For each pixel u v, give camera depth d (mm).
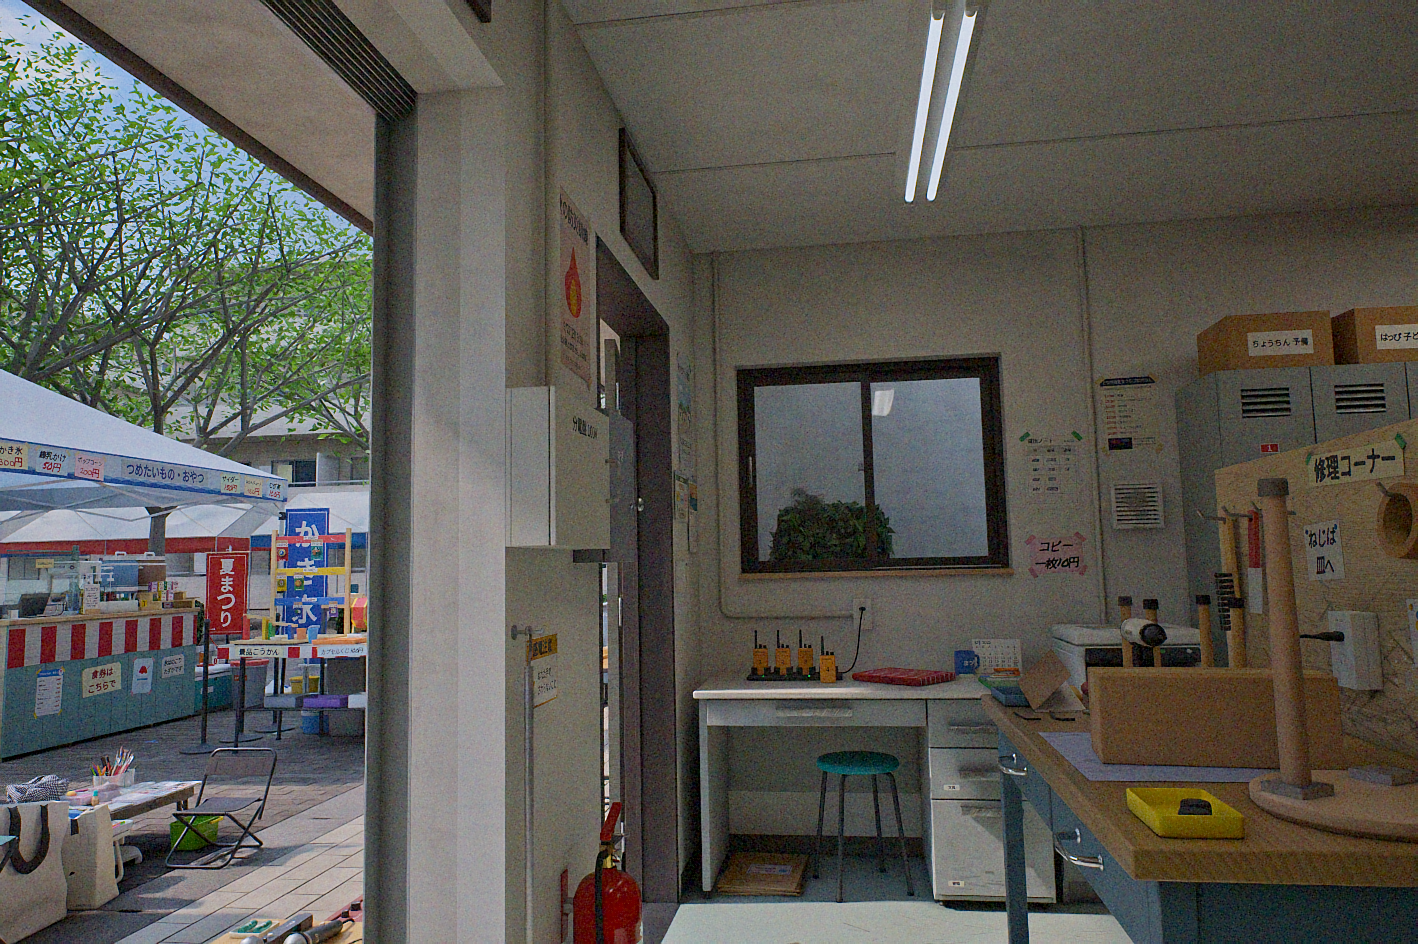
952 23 2322
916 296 3957
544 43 2067
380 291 1884
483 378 1808
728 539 3973
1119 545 3746
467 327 1823
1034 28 2423
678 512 3512
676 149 3083
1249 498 1980
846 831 3791
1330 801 1097
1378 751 1470
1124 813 1146
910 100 2739
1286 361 3331
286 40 3122
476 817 1728
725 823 3723
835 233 3901
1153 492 3719
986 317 3907
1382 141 3136
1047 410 3836
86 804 3943
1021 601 3779
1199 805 1084
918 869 3591
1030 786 1766
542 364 2027
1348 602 1599
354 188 4335
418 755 1755
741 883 3388
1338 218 3745
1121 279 3843
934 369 4067
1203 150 3176
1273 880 989
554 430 1778
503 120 1854
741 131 2964
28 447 5809
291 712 8028
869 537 3988
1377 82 2741
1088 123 2961
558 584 2083
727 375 4041
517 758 1795
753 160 3179
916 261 3971
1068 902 3197
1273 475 1864
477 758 1738
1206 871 999
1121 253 3853
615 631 3404
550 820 1972
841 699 3277
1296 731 1131
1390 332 3287
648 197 3173
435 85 1856
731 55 2521
